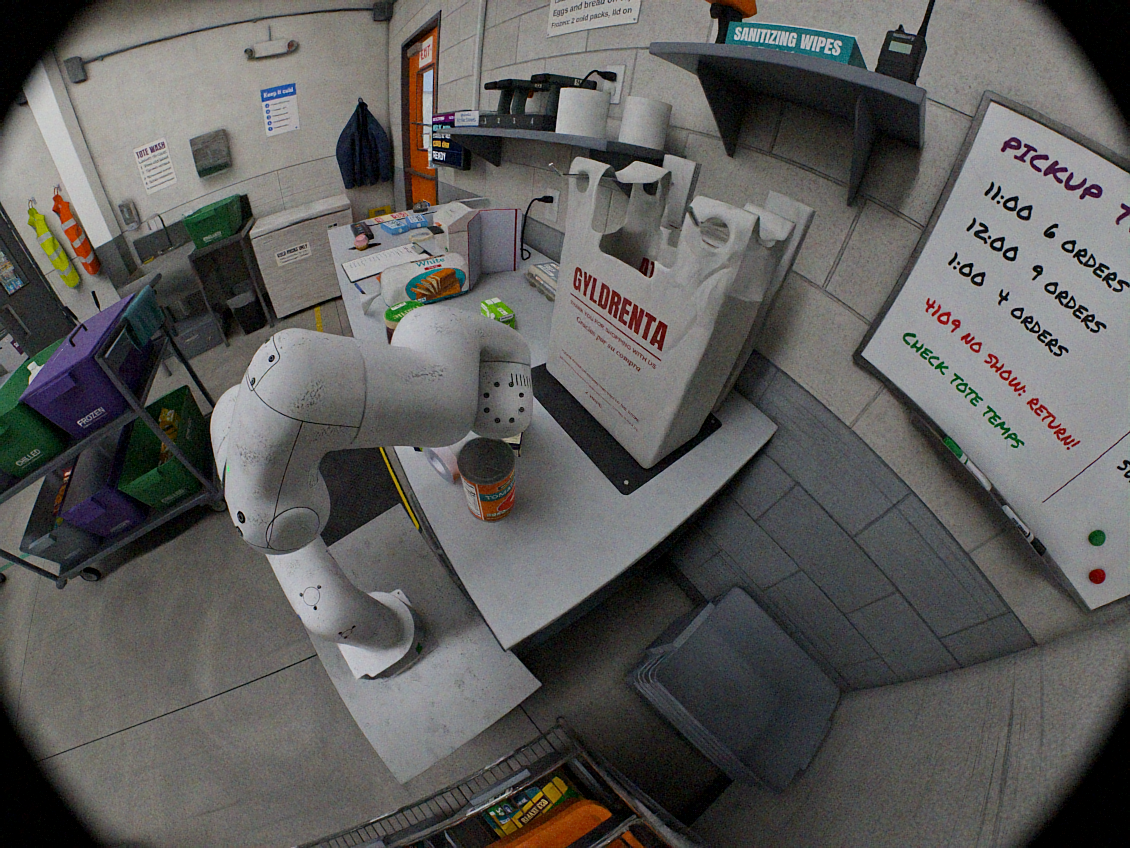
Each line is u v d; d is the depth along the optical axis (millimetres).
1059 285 139
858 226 396
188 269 1397
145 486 725
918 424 378
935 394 369
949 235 264
